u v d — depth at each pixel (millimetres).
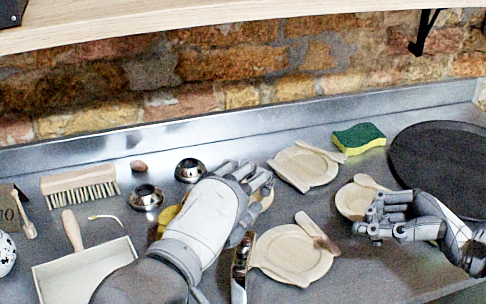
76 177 856
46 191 841
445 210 576
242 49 999
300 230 814
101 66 931
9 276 730
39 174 954
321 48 1049
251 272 682
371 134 1031
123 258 772
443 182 928
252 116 1038
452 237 551
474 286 801
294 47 1035
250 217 594
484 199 883
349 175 955
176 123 992
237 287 638
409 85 1129
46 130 967
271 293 719
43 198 893
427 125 1084
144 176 952
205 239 501
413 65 1159
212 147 1033
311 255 777
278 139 1059
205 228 506
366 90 1103
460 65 1206
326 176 934
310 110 1074
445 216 569
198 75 1003
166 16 609
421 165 974
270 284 734
